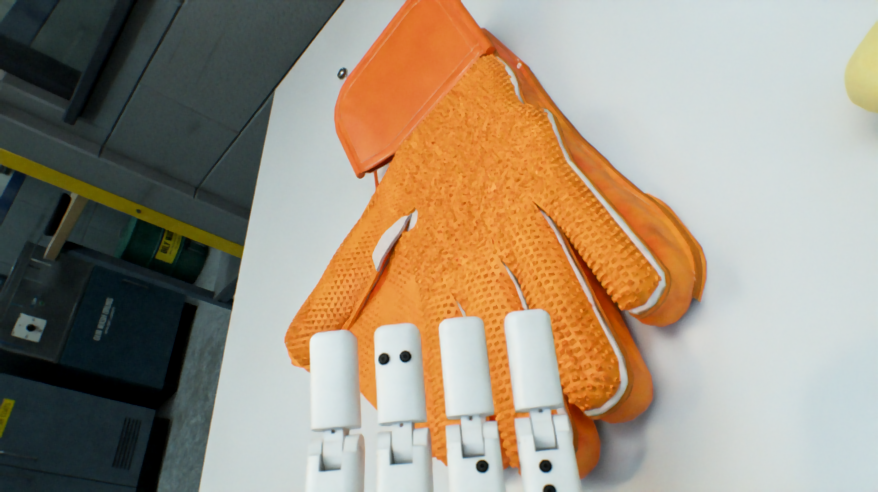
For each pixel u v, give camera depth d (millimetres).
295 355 402
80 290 3072
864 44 196
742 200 247
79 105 1171
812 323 208
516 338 174
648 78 318
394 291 378
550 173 287
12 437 2532
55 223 1647
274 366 552
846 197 215
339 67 746
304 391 487
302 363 395
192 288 1913
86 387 3073
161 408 3298
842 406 191
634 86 324
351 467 163
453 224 334
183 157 1339
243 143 1311
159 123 1256
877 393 184
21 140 1240
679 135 287
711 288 243
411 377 173
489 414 173
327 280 403
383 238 383
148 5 1036
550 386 168
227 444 569
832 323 203
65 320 2953
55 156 1281
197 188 1433
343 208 567
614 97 333
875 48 191
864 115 220
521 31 438
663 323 241
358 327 384
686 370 238
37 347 2809
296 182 704
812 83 242
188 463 2648
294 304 570
